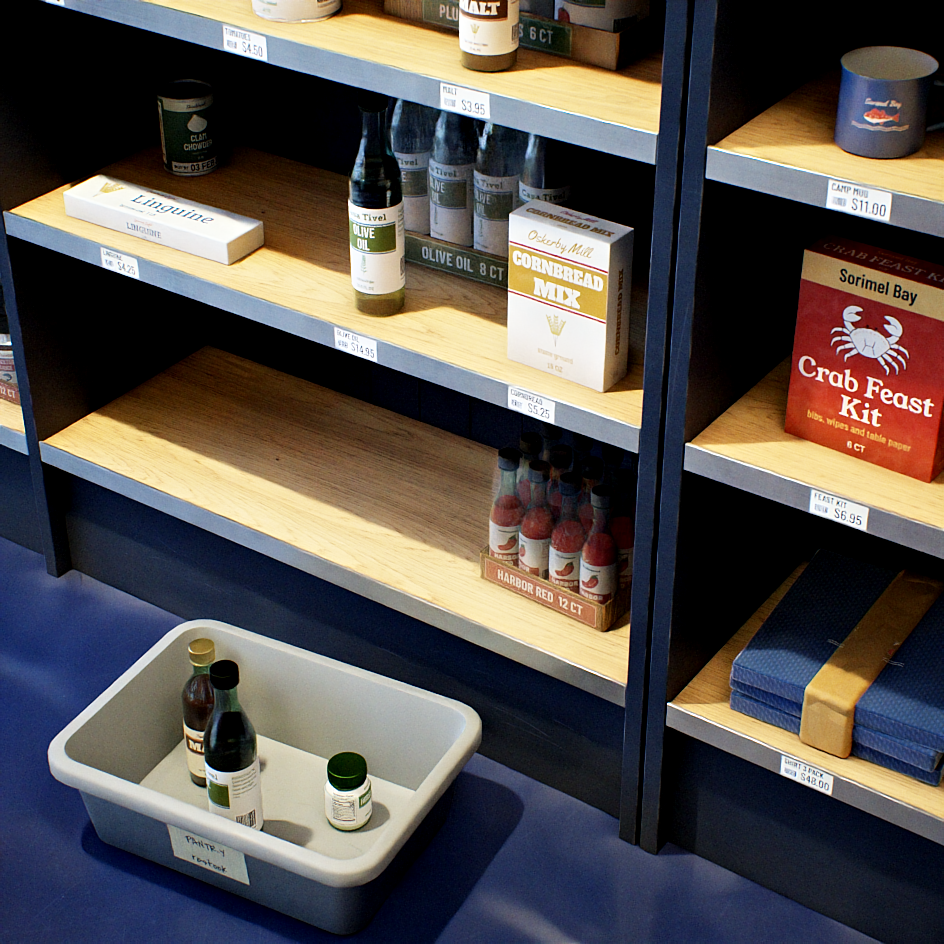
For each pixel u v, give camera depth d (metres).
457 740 2.272
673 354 1.947
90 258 2.427
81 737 2.299
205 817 2.161
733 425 2.031
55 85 2.499
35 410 2.657
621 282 2.038
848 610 2.219
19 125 2.467
